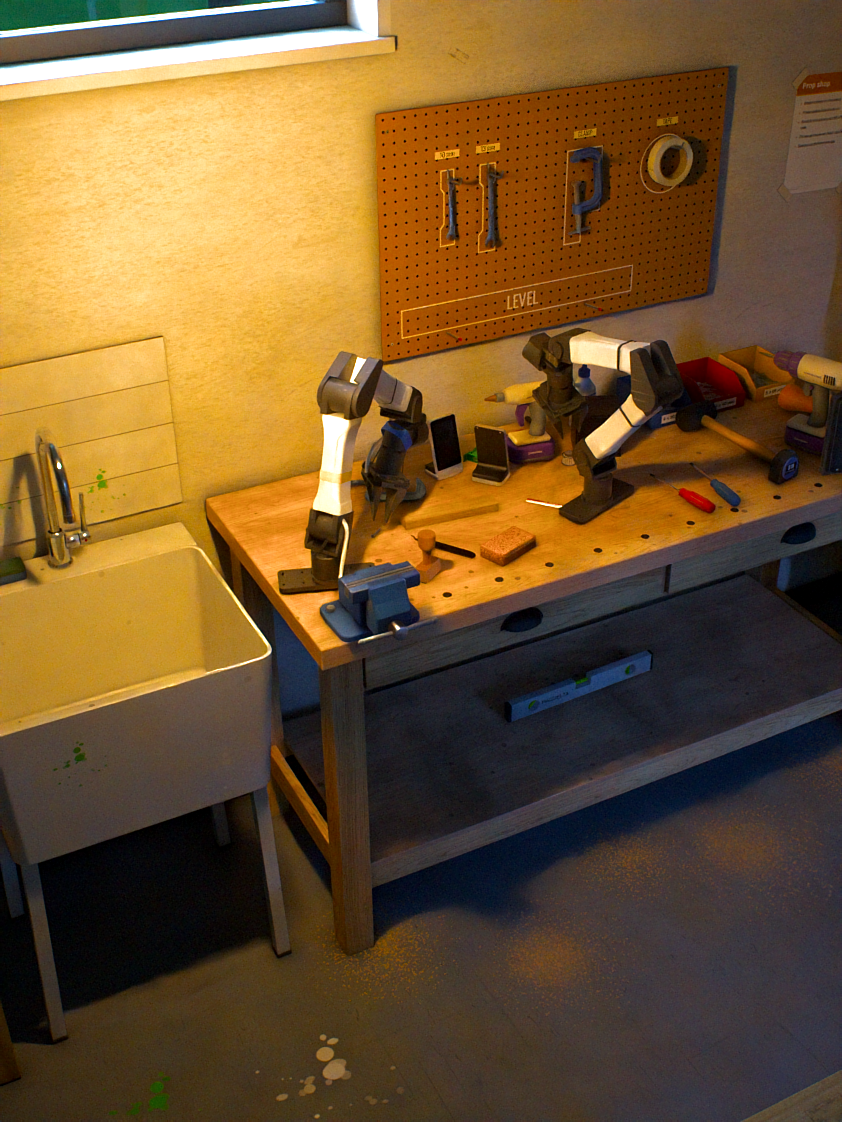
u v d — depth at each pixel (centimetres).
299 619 266.0
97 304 276.1
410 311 308.4
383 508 302.5
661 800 352.1
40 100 252.4
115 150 263.2
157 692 254.2
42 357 276.0
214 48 269.3
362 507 303.0
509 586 275.0
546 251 317.7
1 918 320.0
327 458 266.1
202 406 298.0
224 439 304.4
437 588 274.7
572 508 298.2
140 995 300.2
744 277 352.7
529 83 297.6
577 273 324.8
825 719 379.3
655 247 331.9
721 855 334.8
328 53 271.5
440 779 323.5
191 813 350.0
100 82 253.9
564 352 288.8
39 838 259.5
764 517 297.5
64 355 277.4
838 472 312.4
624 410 282.4
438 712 345.1
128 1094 278.4
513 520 297.3
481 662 363.0
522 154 302.6
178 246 278.3
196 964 307.6
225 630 289.6
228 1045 288.6
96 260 271.7
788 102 332.7
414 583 256.9
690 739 334.7
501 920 317.8
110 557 294.0
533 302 322.8
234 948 311.6
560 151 306.7
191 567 299.4
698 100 317.4
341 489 267.7
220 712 264.1
